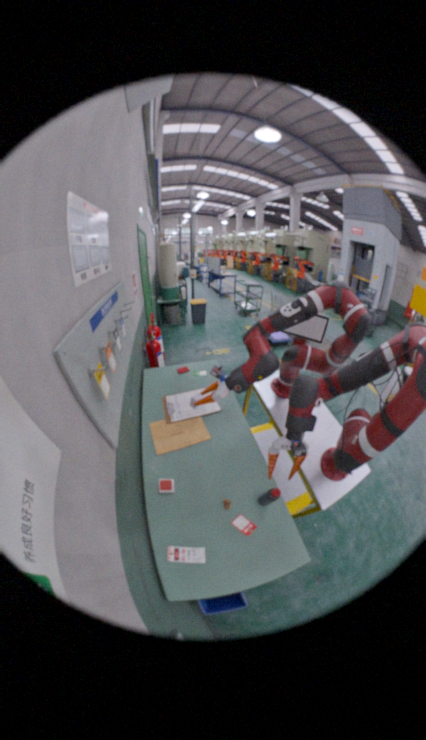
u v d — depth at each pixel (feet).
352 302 1.478
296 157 15.955
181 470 2.332
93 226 1.419
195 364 4.587
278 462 4.061
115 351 2.265
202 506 1.854
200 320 13.895
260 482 2.125
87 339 1.408
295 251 32.157
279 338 10.797
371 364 1.190
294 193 30.606
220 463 2.440
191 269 13.192
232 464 2.418
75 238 1.077
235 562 1.098
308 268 30.070
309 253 25.646
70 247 1.026
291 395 1.615
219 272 18.769
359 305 1.429
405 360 0.849
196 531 1.528
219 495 1.996
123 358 2.643
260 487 2.056
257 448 2.632
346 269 17.750
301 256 27.195
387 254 11.011
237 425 3.049
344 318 1.615
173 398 3.583
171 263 11.180
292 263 33.771
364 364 1.268
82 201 0.987
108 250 2.093
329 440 2.459
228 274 19.567
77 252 1.173
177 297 12.847
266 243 37.886
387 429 0.783
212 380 4.078
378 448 0.845
